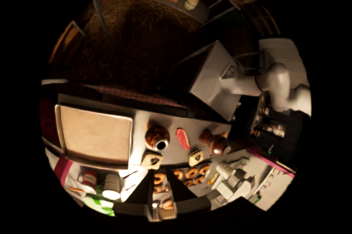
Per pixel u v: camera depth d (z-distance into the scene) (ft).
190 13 2.899
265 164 2.526
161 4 2.842
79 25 1.510
